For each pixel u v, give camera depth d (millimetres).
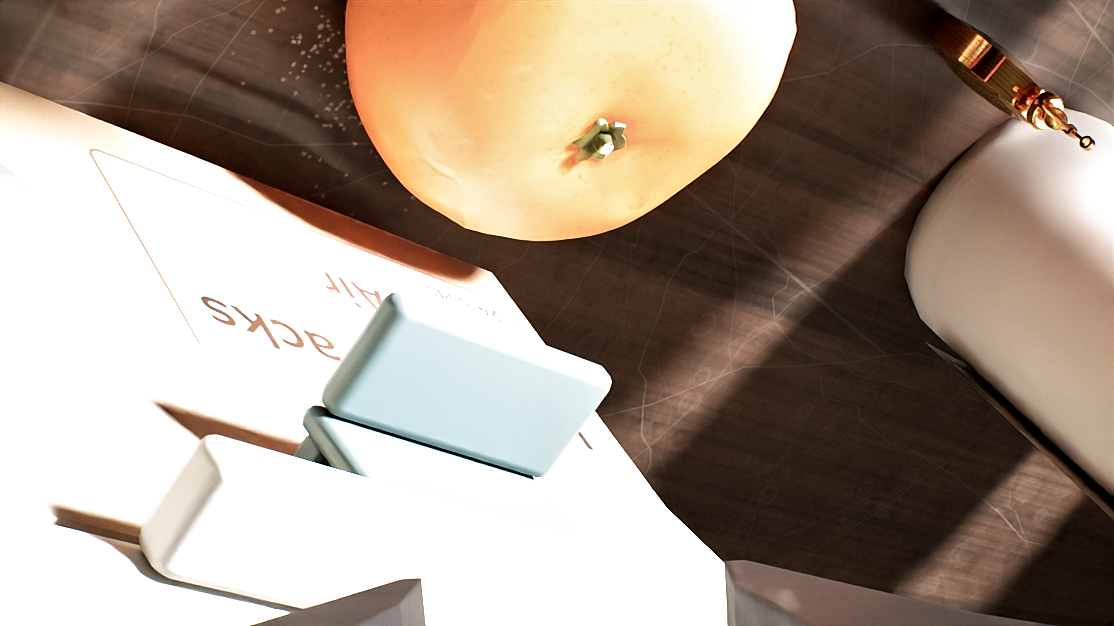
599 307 432
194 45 354
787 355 468
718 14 336
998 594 561
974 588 554
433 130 336
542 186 346
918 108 446
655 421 459
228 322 298
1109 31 461
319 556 222
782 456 486
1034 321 436
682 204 428
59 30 340
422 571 231
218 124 364
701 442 470
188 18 350
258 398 281
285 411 283
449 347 255
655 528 330
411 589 163
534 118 333
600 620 250
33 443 230
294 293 321
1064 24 453
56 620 208
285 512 216
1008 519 545
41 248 281
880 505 515
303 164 378
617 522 321
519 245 413
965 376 457
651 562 256
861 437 497
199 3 350
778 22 351
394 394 255
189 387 271
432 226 400
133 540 223
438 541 229
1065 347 429
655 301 439
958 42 419
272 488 214
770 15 345
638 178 353
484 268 412
